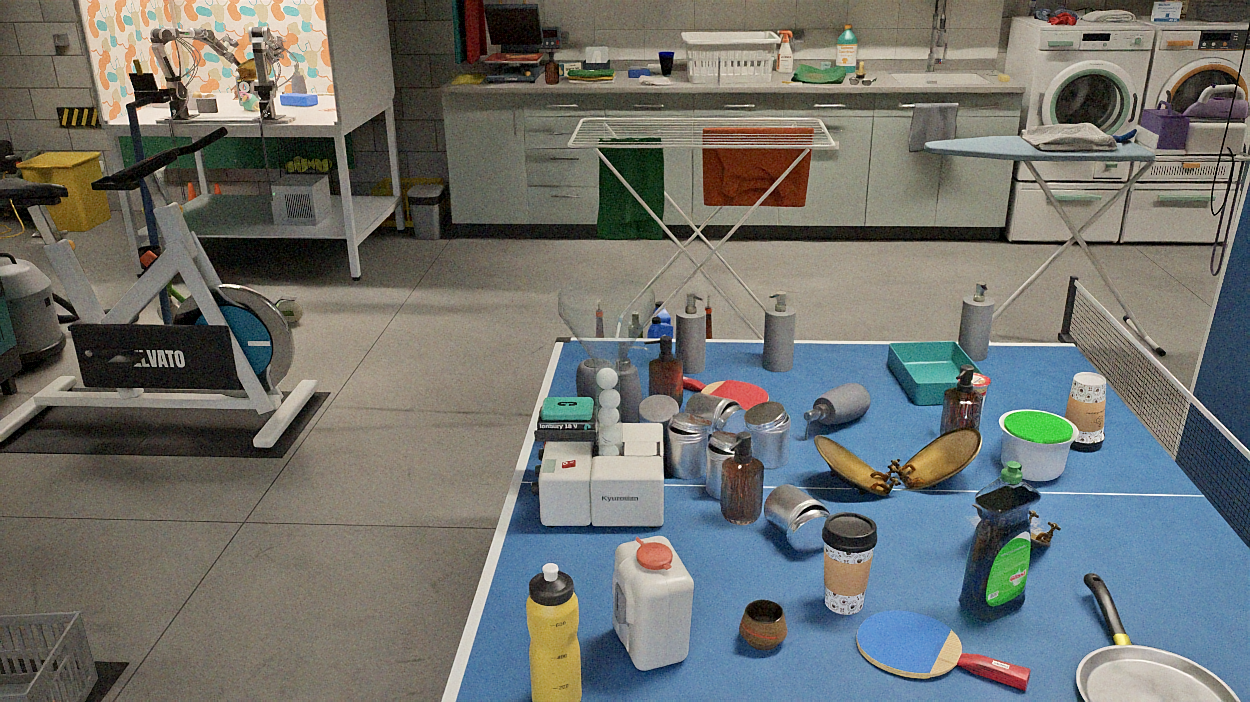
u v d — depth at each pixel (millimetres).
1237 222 2551
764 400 2405
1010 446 2070
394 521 3356
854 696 1520
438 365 4492
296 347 4693
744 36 6046
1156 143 4241
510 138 5914
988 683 1542
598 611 1710
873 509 1987
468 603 2957
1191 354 4514
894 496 2030
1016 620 1676
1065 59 5568
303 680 2670
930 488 2056
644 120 4600
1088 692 1519
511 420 4005
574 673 1473
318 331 4868
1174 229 5871
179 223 3684
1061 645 1619
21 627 2880
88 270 5728
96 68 5224
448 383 4322
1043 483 2068
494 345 4690
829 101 5727
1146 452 2179
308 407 4117
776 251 5908
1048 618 1680
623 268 5662
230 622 2890
